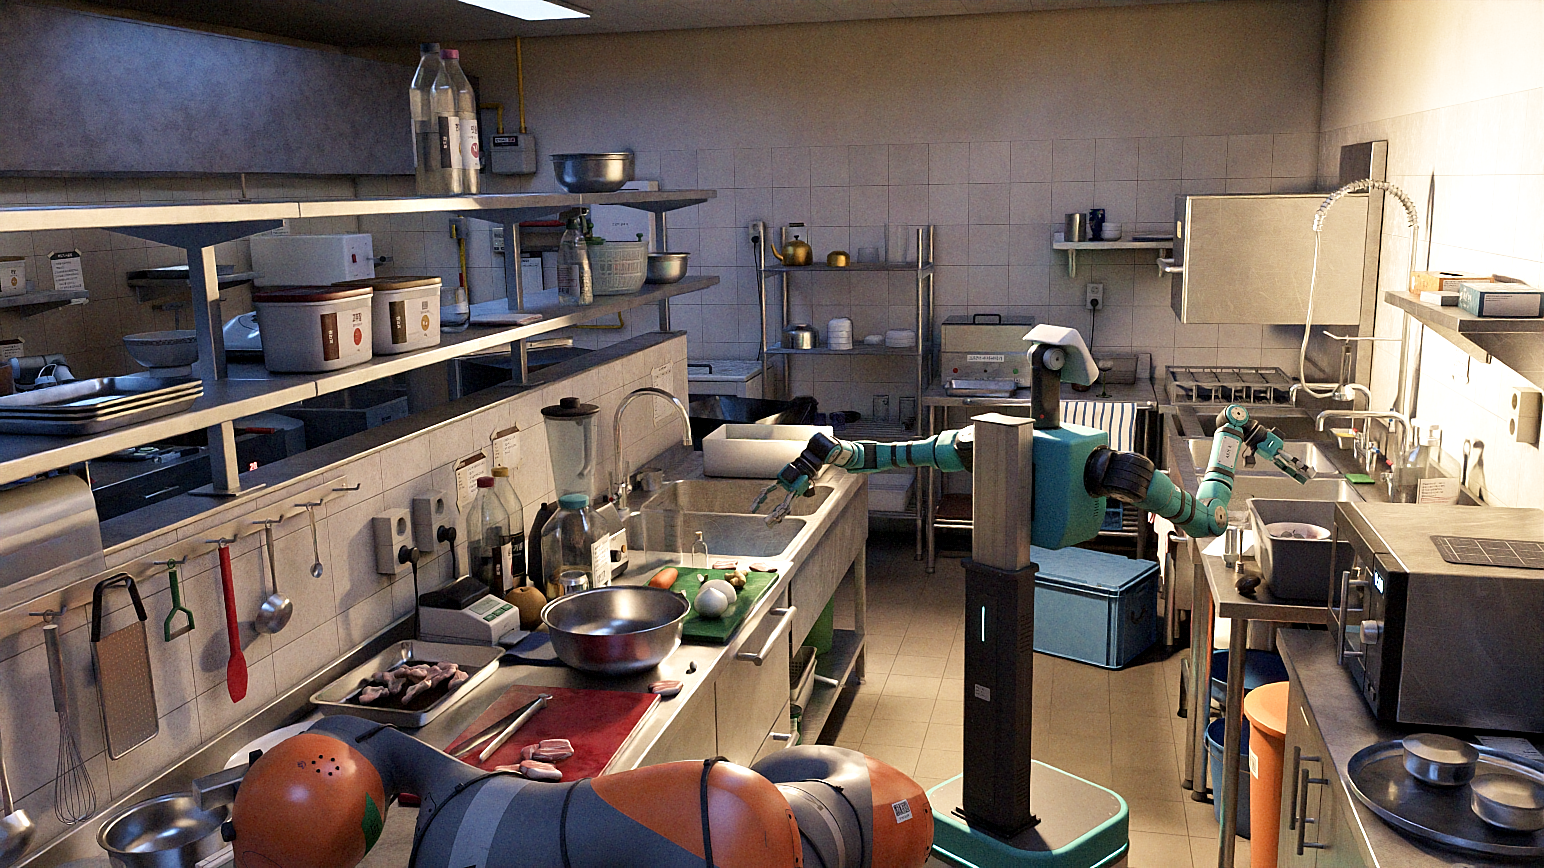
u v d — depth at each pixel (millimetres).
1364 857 1826
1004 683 2923
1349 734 2164
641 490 4005
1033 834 2990
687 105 6375
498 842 1029
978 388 5830
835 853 1195
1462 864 1715
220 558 2041
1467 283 2875
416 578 2587
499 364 4879
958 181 6124
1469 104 3448
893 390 6408
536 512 3310
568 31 6304
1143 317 6040
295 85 5014
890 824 1325
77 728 1805
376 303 2384
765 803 1015
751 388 6075
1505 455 3074
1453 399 3518
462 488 2906
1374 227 4433
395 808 1865
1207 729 3543
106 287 5184
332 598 2414
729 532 3691
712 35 6274
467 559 2944
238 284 5690
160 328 5494
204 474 4747
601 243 3595
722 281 6514
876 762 1423
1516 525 2385
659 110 6416
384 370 2316
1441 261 3676
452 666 2453
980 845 2986
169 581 1980
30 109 3765
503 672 2494
